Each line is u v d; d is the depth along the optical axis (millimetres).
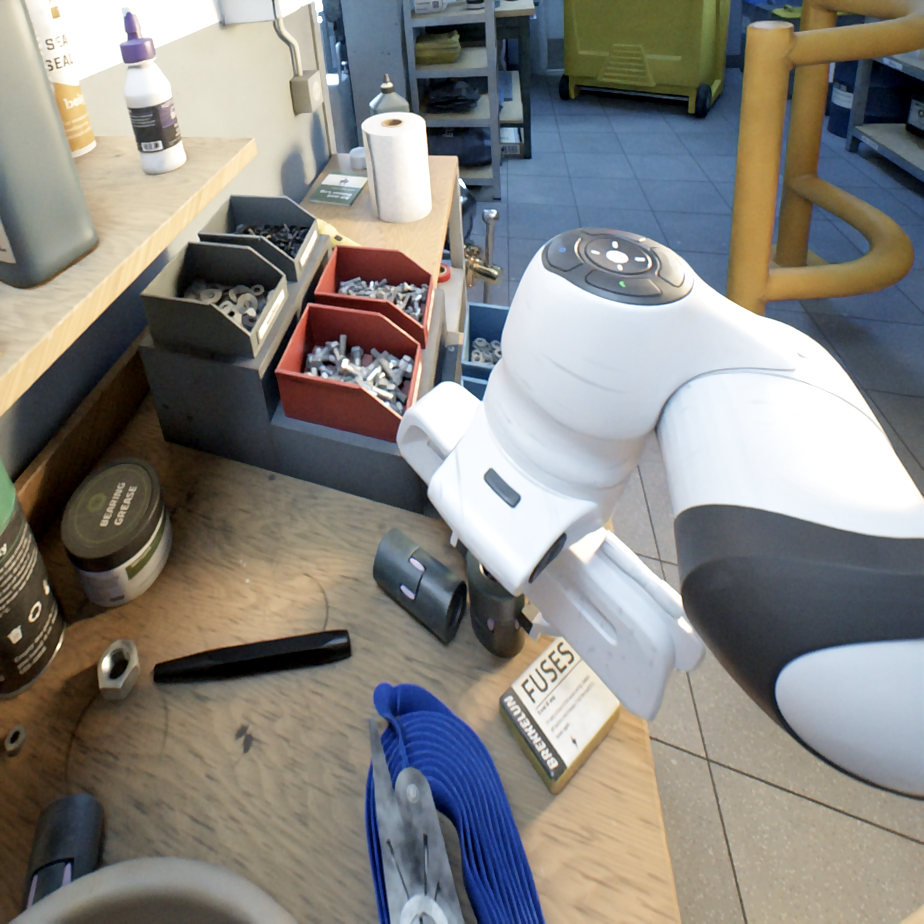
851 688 178
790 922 729
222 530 511
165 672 406
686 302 261
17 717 404
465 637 410
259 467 566
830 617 183
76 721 397
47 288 311
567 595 336
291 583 461
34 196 307
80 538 461
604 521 315
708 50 3153
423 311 651
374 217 1121
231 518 520
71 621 458
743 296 1353
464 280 1412
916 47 1148
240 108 1005
